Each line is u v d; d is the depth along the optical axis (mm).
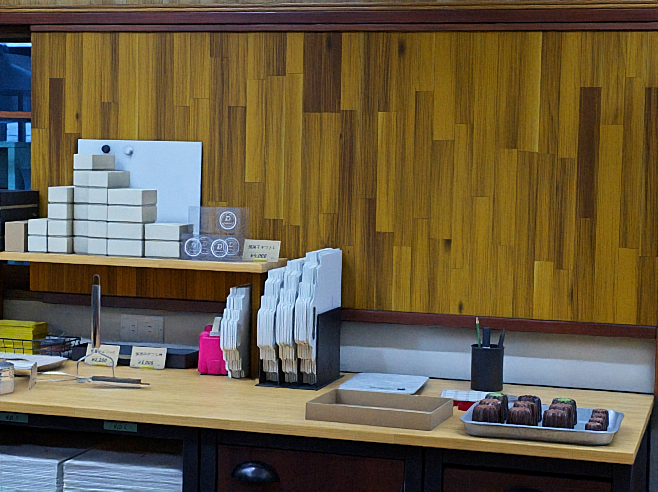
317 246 3330
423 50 3225
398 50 3243
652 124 3087
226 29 3355
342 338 3361
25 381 3141
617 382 3178
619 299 3133
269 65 3336
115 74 3454
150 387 3097
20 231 3344
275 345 3133
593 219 3138
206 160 3399
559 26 3126
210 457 2802
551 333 3214
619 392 3168
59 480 2940
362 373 3240
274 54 3331
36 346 3479
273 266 3245
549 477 2610
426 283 3259
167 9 3398
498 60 3177
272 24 3322
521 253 3190
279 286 3144
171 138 3421
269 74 3338
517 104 3171
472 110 3201
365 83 3270
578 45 3123
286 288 3144
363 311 3304
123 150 3453
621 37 3095
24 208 3459
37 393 2995
